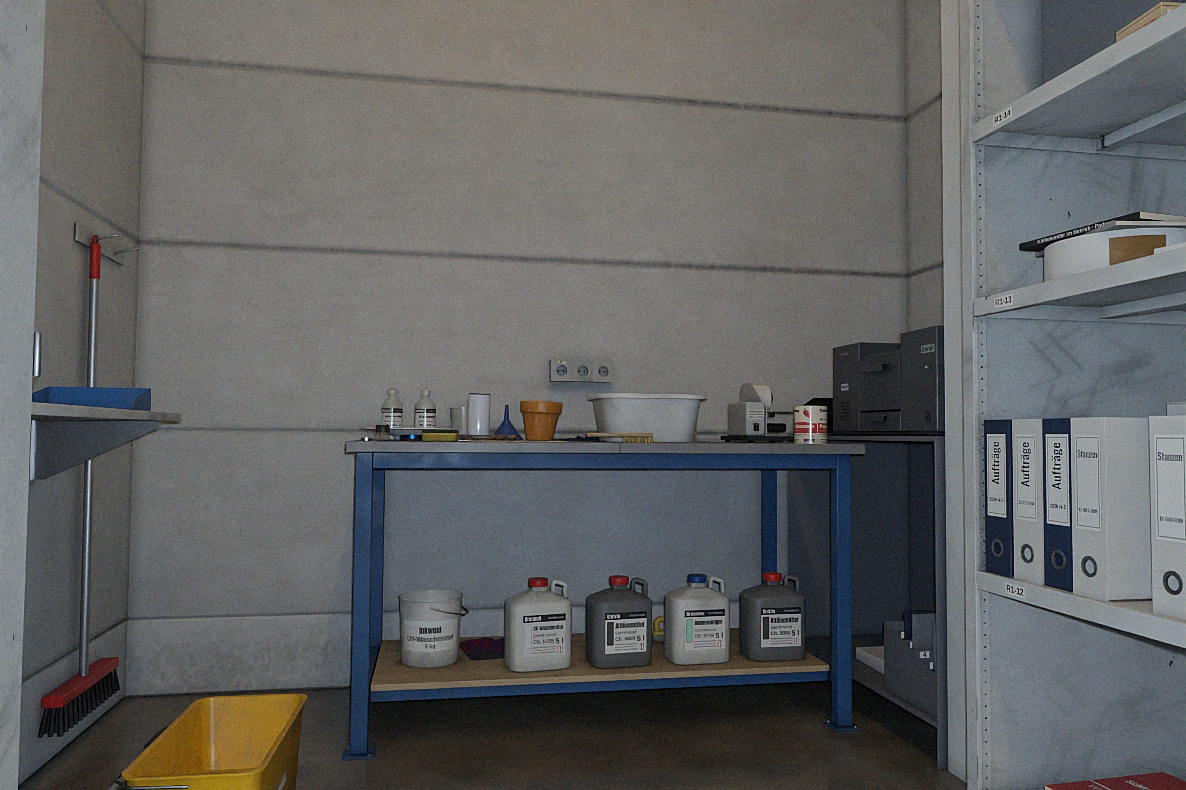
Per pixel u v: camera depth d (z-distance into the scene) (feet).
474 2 10.215
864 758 7.648
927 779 7.190
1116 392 6.316
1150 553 4.938
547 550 10.112
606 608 8.417
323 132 9.838
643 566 10.313
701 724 8.514
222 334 9.552
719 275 10.634
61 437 7.022
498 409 10.074
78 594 7.969
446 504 9.921
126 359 9.106
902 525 10.892
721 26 10.770
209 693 9.537
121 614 9.076
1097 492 4.952
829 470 10.742
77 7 7.748
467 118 10.144
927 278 10.621
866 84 11.100
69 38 7.592
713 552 10.478
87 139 8.012
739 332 10.652
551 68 10.353
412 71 10.049
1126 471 4.929
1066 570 5.222
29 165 3.751
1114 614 4.767
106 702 8.696
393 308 9.901
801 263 10.838
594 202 10.383
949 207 7.488
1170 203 6.465
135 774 5.328
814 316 10.841
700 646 8.584
